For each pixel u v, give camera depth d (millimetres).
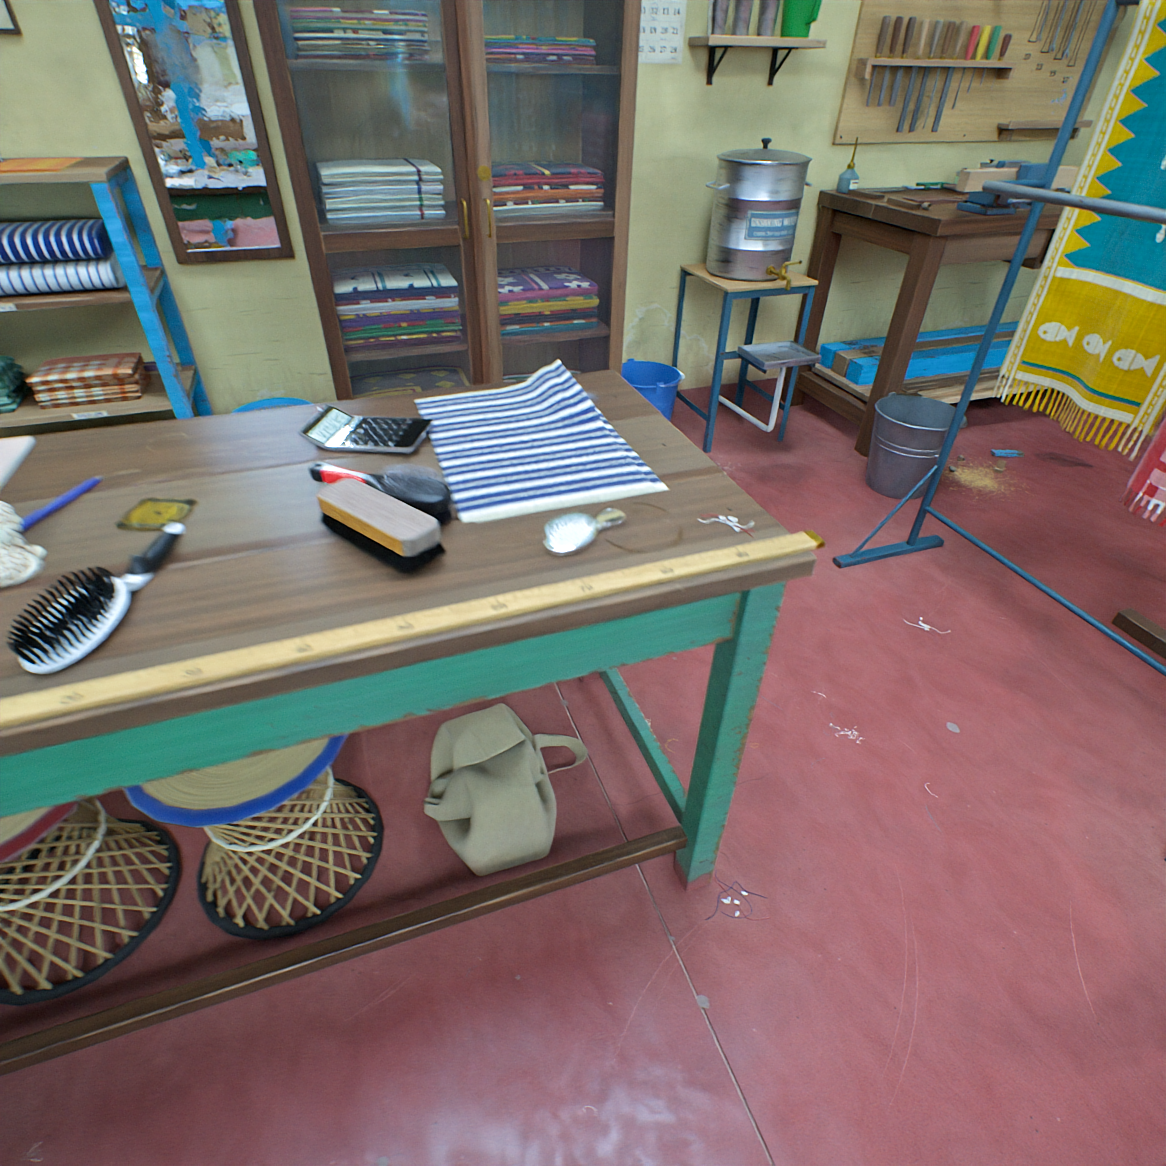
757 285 2361
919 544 2161
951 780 1469
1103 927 1220
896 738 1558
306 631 687
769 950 1180
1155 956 1181
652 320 2730
